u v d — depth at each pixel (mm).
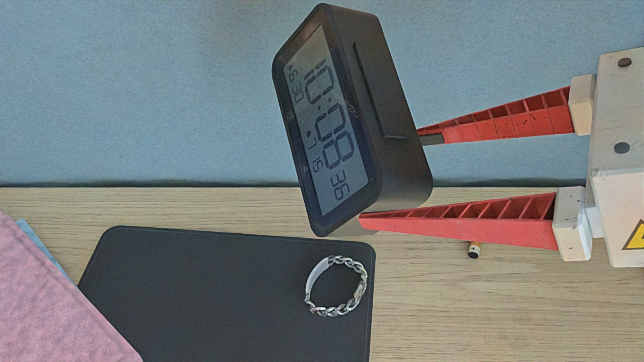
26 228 660
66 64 634
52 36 612
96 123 684
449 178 726
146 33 607
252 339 565
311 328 572
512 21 588
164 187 748
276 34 604
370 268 619
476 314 583
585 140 683
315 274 605
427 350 557
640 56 307
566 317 578
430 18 588
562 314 581
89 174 737
